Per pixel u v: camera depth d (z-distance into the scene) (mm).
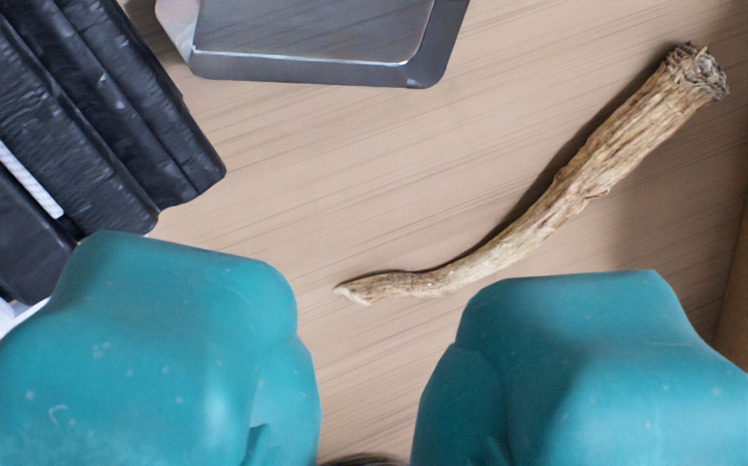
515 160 257
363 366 278
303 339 262
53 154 165
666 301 71
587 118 259
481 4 225
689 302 324
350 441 294
